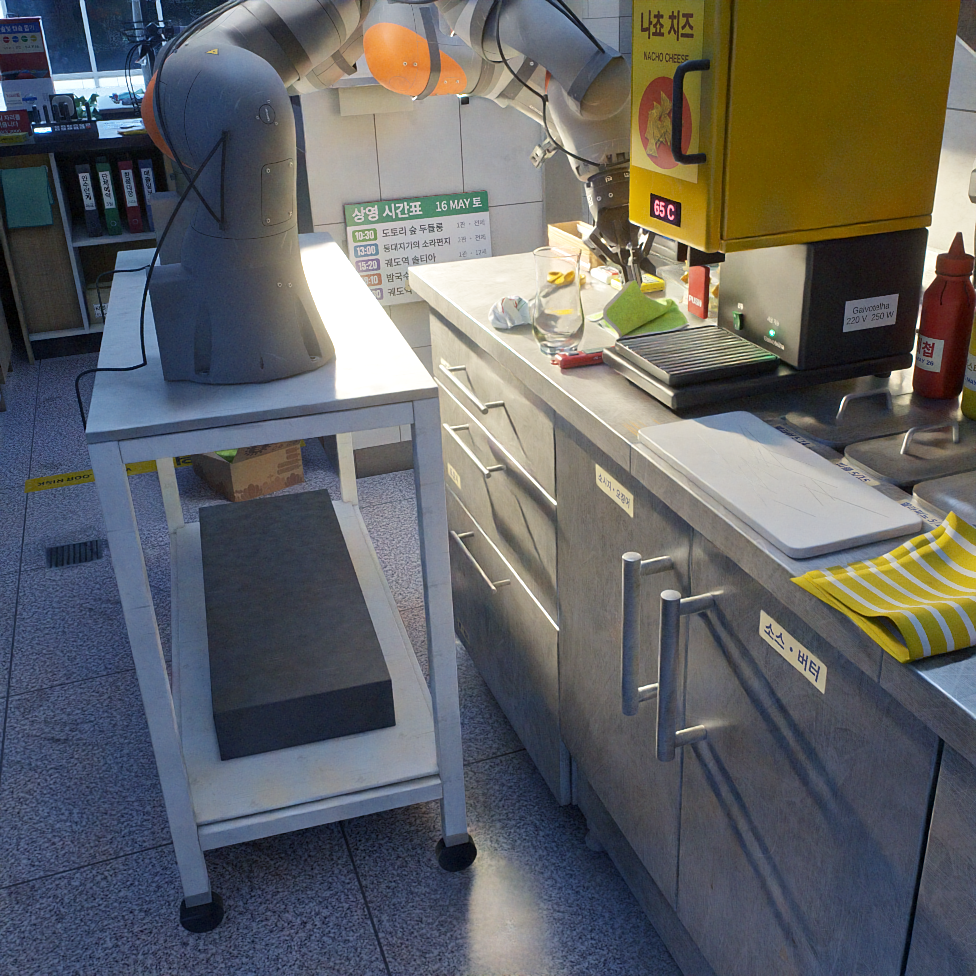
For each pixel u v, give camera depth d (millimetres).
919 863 914
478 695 2325
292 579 2171
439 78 1908
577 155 1605
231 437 1436
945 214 1678
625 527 1373
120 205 5074
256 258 1493
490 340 1699
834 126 1245
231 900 1826
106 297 4667
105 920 1797
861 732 955
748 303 1449
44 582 2857
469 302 1860
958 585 932
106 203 4529
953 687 815
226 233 1467
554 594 1683
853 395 1273
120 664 2489
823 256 1309
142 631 1511
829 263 1316
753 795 1171
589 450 1442
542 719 1861
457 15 1572
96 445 1389
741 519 1077
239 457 3175
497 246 3242
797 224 1279
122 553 1457
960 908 867
